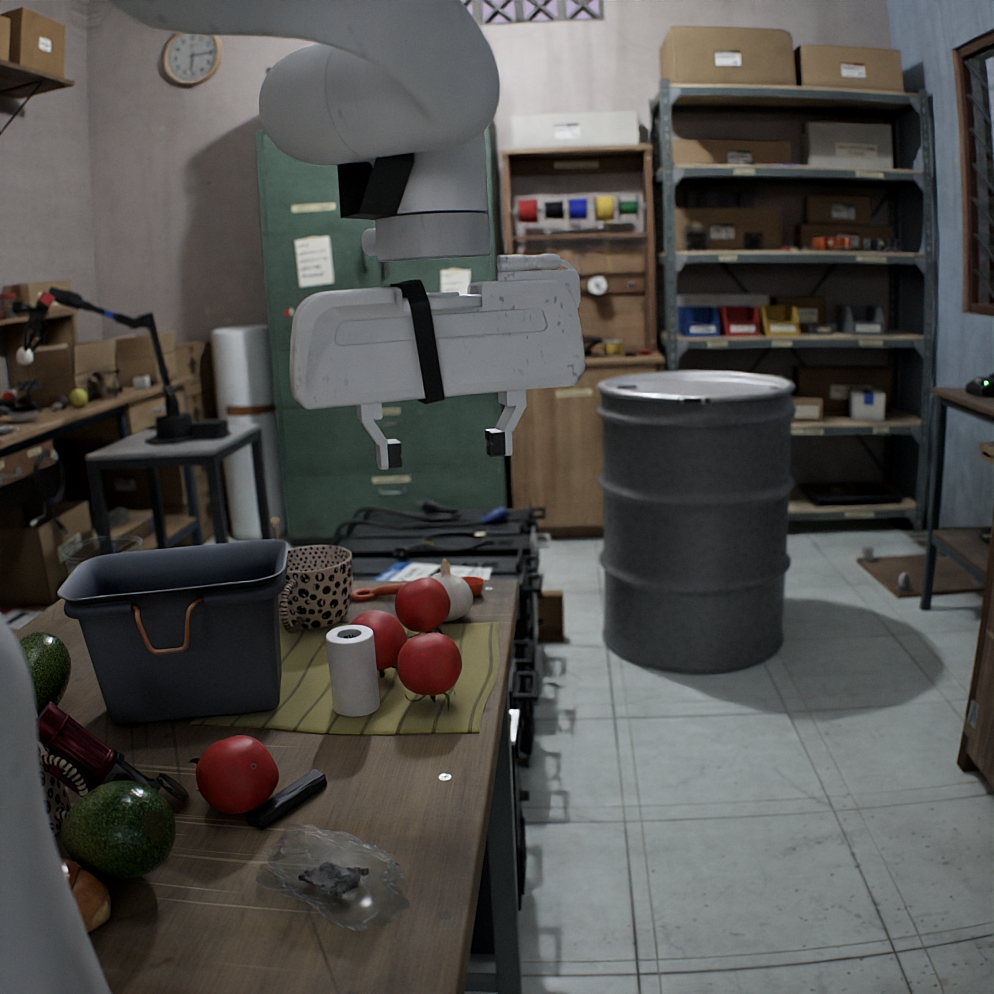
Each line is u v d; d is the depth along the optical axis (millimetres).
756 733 2291
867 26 3760
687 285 4174
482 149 543
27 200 3664
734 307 3980
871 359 4187
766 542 2612
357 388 558
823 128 3736
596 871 1778
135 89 4107
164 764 710
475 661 896
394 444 583
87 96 4125
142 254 4330
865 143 3728
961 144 3214
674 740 2291
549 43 3926
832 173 3538
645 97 3959
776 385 2799
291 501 4087
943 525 3707
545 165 4052
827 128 3734
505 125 4045
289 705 814
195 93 4098
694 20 3839
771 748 2208
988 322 3152
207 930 507
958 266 3388
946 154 3361
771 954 1478
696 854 1807
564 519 4019
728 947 1512
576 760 2225
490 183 3656
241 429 3071
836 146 3749
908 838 1764
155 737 756
